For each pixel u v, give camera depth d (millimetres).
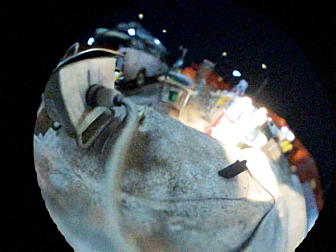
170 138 356
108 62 85
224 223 111
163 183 228
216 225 106
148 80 3728
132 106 136
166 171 257
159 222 102
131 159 225
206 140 470
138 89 2398
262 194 335
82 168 117
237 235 70
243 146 740
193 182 272
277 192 278
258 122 530
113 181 58
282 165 1348
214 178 322
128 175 192
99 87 96
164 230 86
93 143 175
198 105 3747
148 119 369
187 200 217
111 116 253
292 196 344
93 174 133
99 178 139
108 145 205
